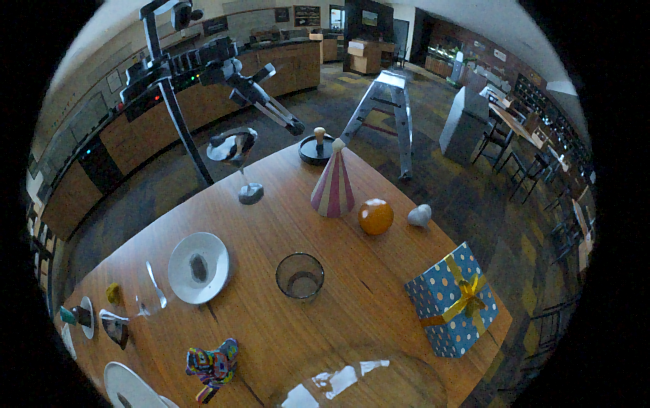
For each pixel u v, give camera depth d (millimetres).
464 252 269
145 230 407
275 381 217
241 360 239
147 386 87
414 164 1627
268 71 358
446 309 213
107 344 146
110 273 300
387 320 285
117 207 1395
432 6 2695
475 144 1385
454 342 172
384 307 302
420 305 269
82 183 1008
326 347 262
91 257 940
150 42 273
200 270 343
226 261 347
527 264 823
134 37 1569
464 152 1530
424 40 5293
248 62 1810
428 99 2855
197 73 1521
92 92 800
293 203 458
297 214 438
